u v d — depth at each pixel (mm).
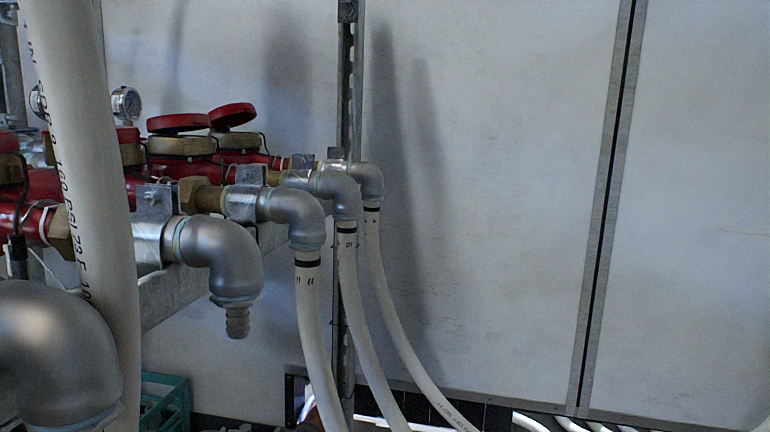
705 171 981
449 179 1089
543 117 1022
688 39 940
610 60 975
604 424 1446
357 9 883
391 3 1037
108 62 1200
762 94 934
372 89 1082
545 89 1010
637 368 1089
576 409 1136
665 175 997
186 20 1137
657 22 945
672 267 1031
